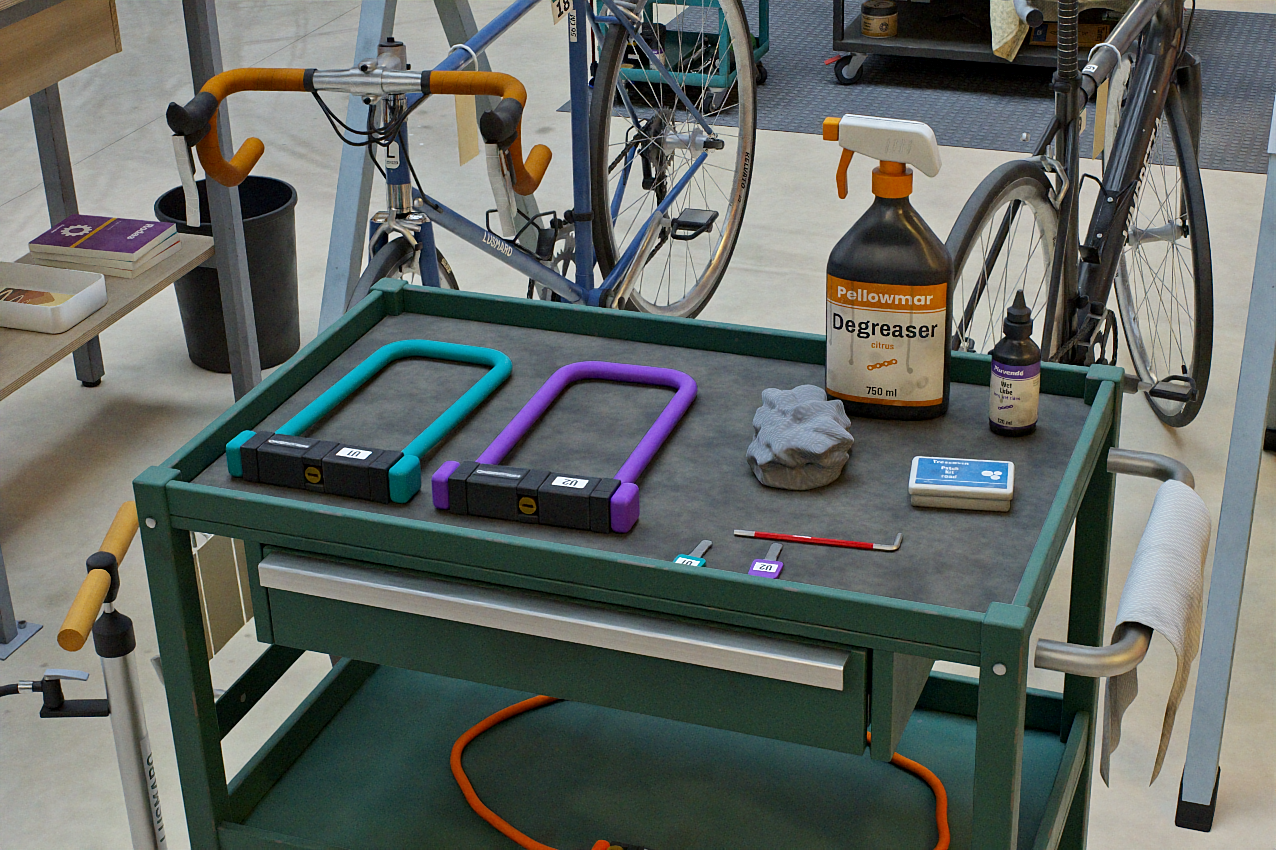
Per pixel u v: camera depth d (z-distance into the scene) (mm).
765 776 1933
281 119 5425
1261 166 4854
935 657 1479
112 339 4179
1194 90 3366
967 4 5729
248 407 1809
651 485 1699
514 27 6140
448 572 1606
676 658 1532
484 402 1849
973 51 5331
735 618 1527
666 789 1920
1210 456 3577
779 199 4773
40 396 3949
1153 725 2872
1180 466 1745
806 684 1530
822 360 1897
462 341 1970
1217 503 3428
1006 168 2641
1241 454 2660
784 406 1719
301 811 1908
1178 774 2770
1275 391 3464
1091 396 1801
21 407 3908
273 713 2969
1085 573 1878
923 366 1759
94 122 5454
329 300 3101
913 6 5729
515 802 1910
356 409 1845
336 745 2000
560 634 1562
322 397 1821
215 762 1808
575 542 1619
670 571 1530
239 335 3706
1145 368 3778
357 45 3100
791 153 5055
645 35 5445
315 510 1629
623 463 1735
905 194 1714
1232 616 2657
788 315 4177
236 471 1726
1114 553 3294
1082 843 2008
